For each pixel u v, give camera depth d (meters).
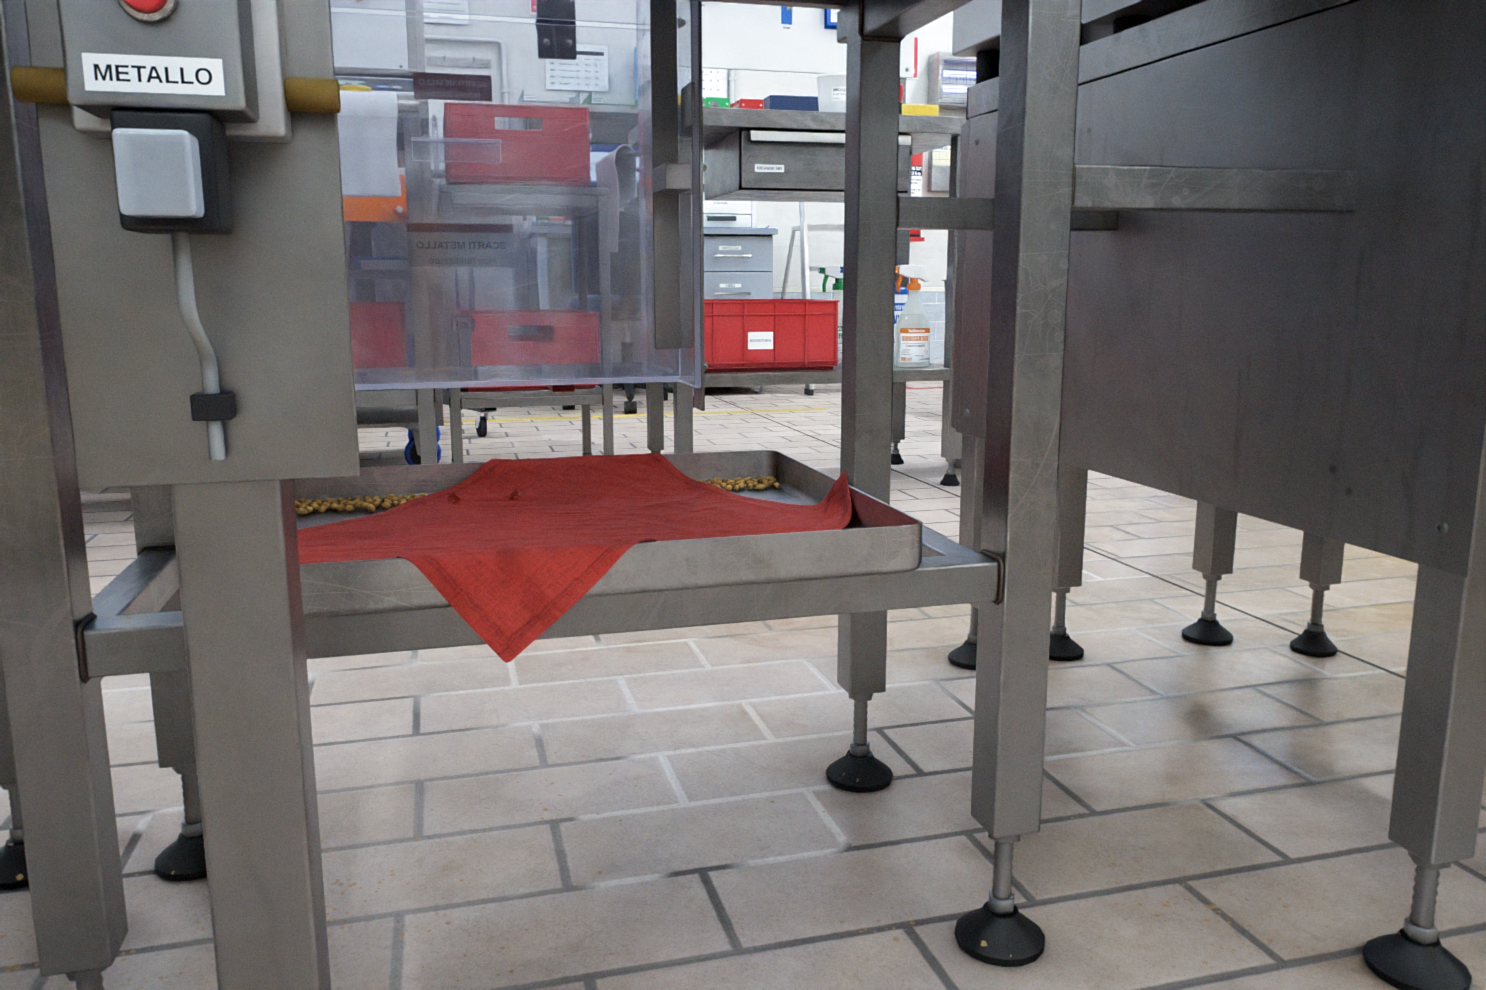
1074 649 1.513
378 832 1.042
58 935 0.662
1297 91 0.868
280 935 0.459
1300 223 0.872
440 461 3.204
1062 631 1.523
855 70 1.016
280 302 0.414
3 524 0.617
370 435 3.756
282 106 0.385
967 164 1.405
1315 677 1.440
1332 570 1.506
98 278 0.397
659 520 0.913
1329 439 0.854
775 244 5.602
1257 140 0.913
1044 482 0.784
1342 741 1.240
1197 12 0.980
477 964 0.840
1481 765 0.782
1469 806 0.786
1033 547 0.791
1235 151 0.938
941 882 0.952
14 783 0.957
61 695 0.640
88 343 0.399
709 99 2.707
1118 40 1.093
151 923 0.895
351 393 0.426
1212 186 0.784
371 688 1.412
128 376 0.405
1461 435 0.743
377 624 0.685
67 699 0.641
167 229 0.356
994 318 0.786
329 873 0.970
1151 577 1.928
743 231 4.877
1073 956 0.847
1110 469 1.136
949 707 1.343
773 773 1.164
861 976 0.824
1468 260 0.732
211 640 0.432
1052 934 0.876
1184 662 1.498
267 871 0.453
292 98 0.389
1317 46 0.847
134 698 1.380
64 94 0.372
